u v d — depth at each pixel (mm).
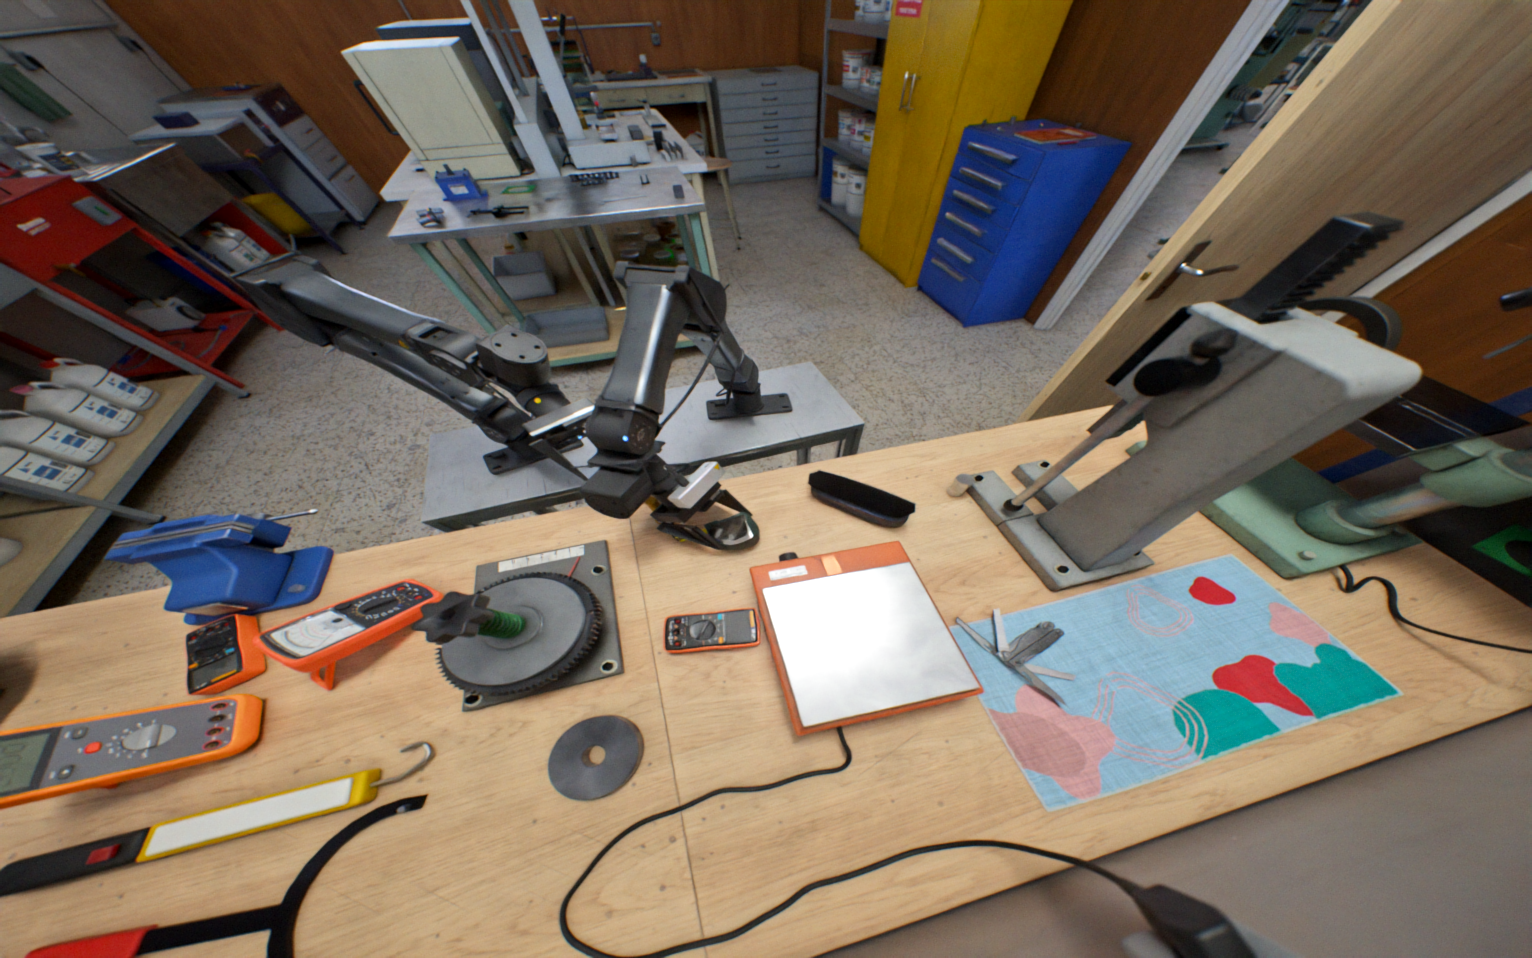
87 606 597
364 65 1465
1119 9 1652
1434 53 650
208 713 465
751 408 846
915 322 2613
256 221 2815
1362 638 532
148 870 416
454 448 820
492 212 1517
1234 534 621
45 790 370
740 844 419
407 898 399
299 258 495
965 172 2071
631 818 434
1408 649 522
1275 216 886
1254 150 733
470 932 384
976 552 622
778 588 498
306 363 2471
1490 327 1145
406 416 2148
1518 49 692
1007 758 459
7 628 579
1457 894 273
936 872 403
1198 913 233
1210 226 850
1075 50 1842
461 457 804
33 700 519
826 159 3602
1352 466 687
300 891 399
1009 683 506
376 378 2362
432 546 649
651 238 2898
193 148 2754
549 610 503
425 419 2130
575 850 419
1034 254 2177
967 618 559
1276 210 869
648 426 473
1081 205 1977
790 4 3684
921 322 2612
